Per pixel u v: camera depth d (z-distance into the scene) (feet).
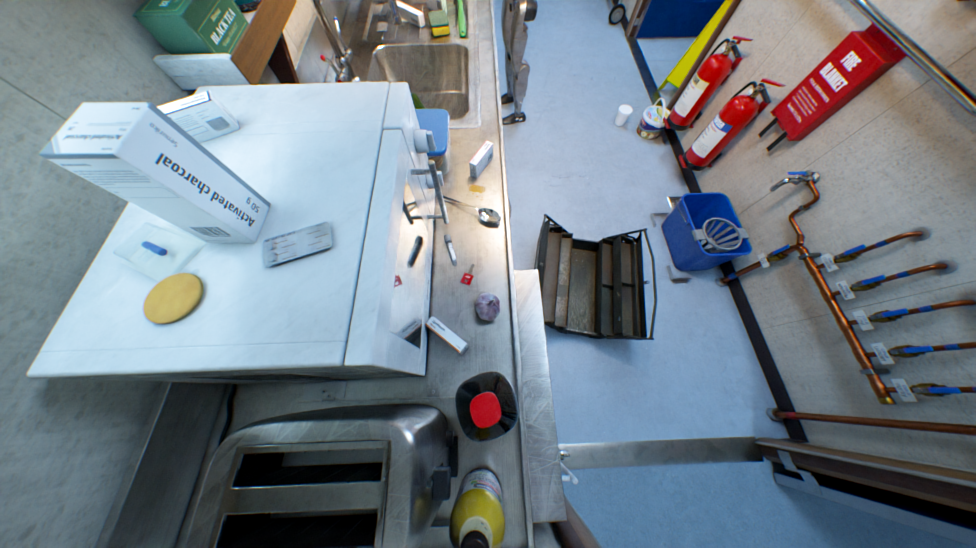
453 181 2.340
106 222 1.242
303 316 0.970
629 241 4.870
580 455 4.040
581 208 5.806
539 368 1.923
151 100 1.427
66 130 0.711
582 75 7.578
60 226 1.107
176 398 1.428
